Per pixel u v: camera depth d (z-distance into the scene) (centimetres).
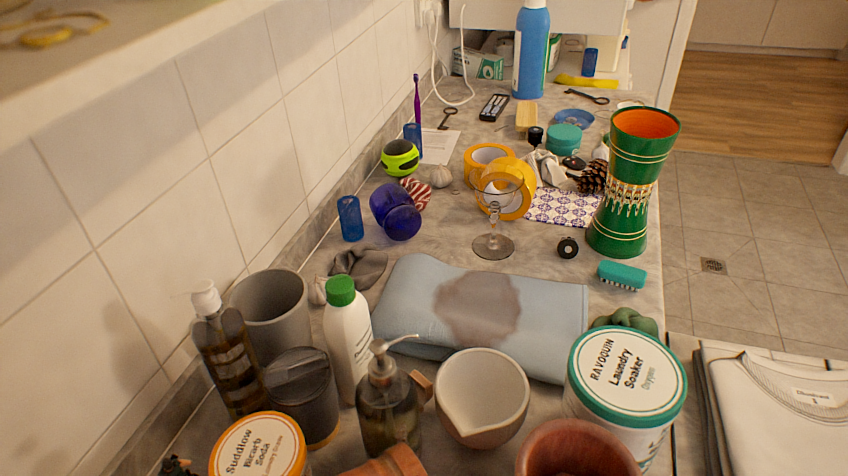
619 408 54.1
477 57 171.0
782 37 387.9
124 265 59.5
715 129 312.8
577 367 58.3
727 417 62.9
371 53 115.0
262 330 71.3
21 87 22.2
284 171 88.6
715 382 67.1
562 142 120.9
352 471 54.6
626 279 85.8
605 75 172.8
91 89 24.7
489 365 69.8
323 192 103.5
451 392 69.6
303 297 73.6
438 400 62.6
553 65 177.9
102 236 56.0
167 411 68.3
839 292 204.7
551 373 72.5
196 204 69.2
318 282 86.8
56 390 53.7
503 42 182.2
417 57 144.7
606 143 126.4
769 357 71.0
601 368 58.1
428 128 138.4
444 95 154.8
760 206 250.8
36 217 48.8
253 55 75.8
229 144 73.8
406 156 113.8
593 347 60.4
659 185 269.2
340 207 97.2
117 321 59.8
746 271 216.5
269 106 81.5
